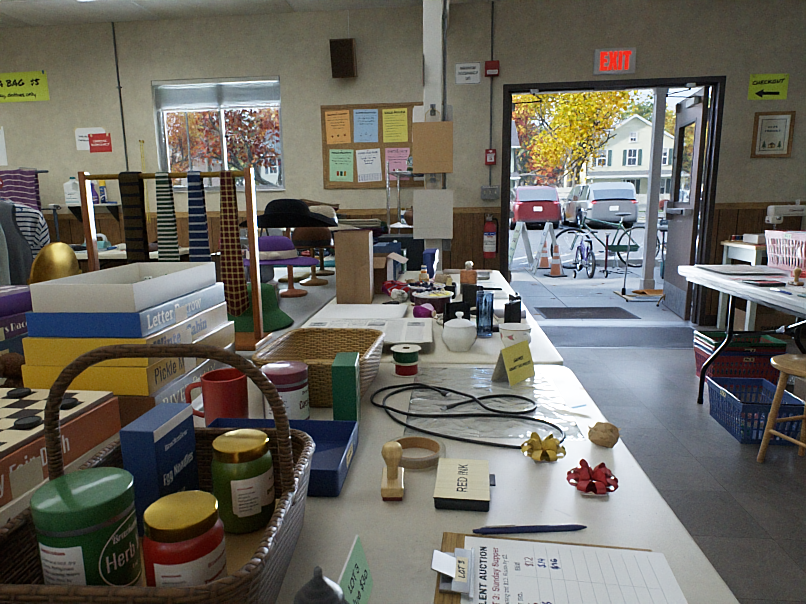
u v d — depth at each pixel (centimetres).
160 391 100.1
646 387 335.8
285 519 51.5
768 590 161.4
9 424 71.9
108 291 96.4
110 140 517.2
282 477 55.2
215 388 94.7
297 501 59.4
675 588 55.6
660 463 239.6
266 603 49.1
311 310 205.2
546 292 685.4
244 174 147.2
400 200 500.5
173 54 496.9
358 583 53.7
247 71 493.1
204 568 47.2
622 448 87.6
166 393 101.3
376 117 487.9
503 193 490.0
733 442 258.8
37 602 41.5
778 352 324.3
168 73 500.5
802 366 220.1
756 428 272.9
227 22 487.0
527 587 56.1
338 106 488.8
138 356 53.6
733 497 211.6
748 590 161.6
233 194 148.5
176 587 41.9
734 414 284.5
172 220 151.6
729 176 468.9
